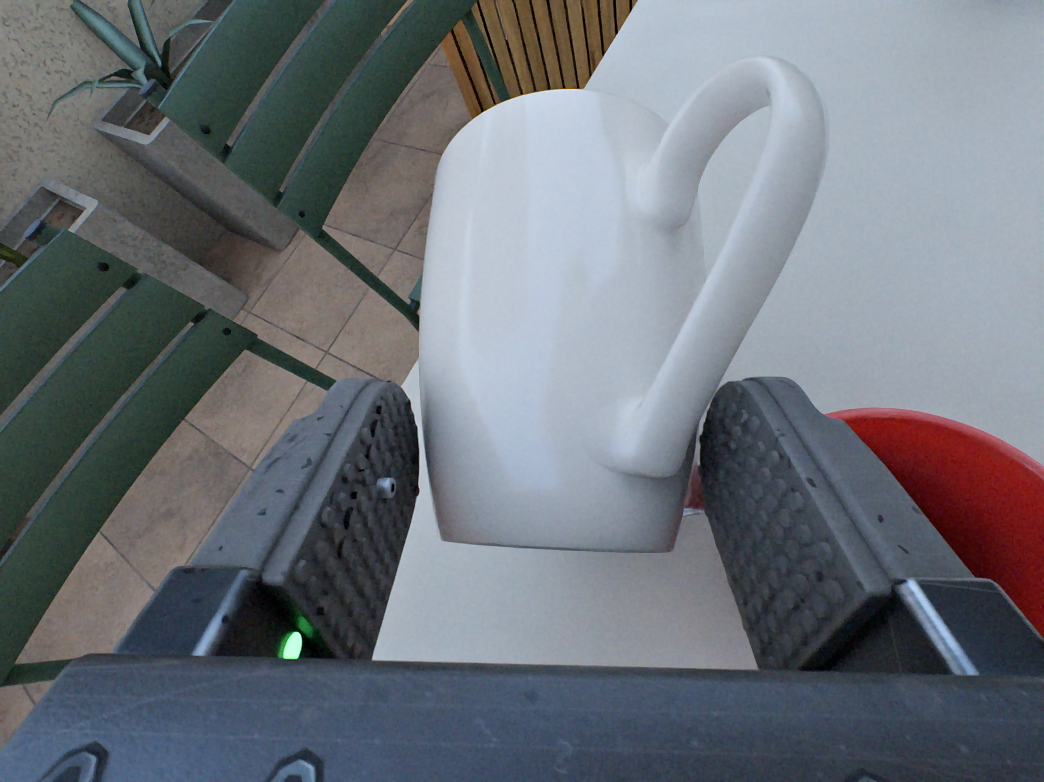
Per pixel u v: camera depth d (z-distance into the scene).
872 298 0.261
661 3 0.399
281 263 1.538
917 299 0.255
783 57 0.342
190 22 1.121
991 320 0.241
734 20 0.369
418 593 0.269
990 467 0.149
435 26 0.642
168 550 1.235
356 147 0.603
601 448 0.083
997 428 0.223
